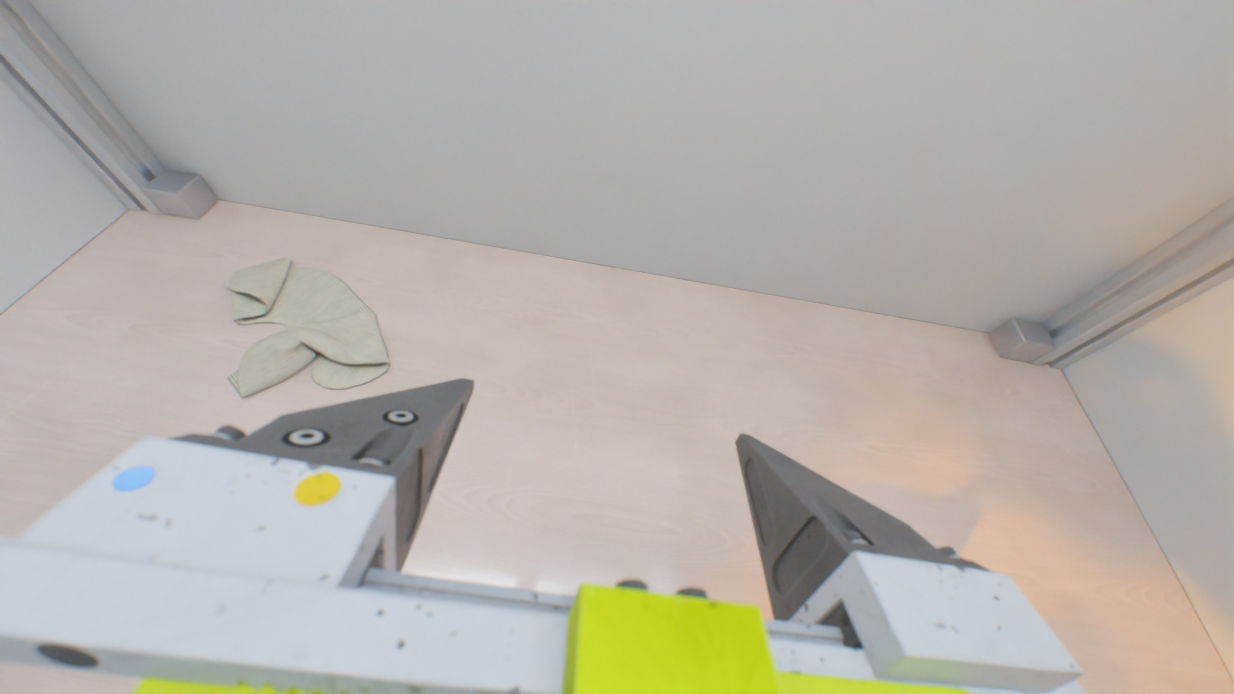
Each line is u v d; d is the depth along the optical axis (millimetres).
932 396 461
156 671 52
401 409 109
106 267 426
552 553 328
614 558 332
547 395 405
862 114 340
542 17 312
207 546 61
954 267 452
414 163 427
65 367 363
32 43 352
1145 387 423
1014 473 418
